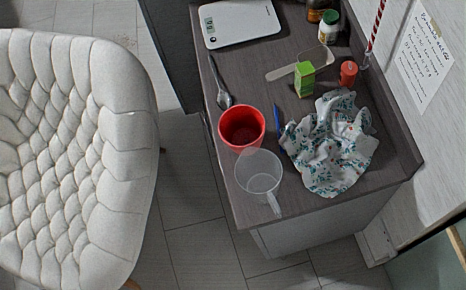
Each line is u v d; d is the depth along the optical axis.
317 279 1.604
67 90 1.194
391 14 0.889
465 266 0.912
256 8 1.160
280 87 1.055
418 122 0.890
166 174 1.718
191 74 1.511
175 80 1.498
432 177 0.886
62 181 1.216
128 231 1.087
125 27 2.101
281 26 1.162
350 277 1.632
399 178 0.977
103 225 1.050
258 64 1.080
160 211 1.618
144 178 1.193
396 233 1.223
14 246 1.007
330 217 1.117
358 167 0.967
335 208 1.032
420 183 0.956
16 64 1.106
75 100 1.197
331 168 0.948
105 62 1.113
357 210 1.170
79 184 1.237
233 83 1.035
